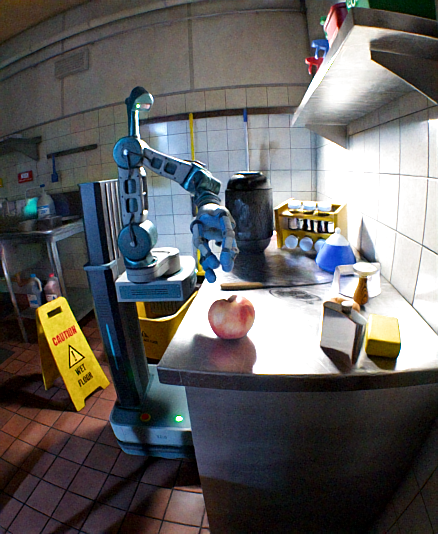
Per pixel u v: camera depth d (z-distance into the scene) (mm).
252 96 1882
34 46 1873
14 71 2052
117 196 1061
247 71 1828
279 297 715
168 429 1065
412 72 338
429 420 428
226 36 1761
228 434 503
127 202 836
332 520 578
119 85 1990
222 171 2087
